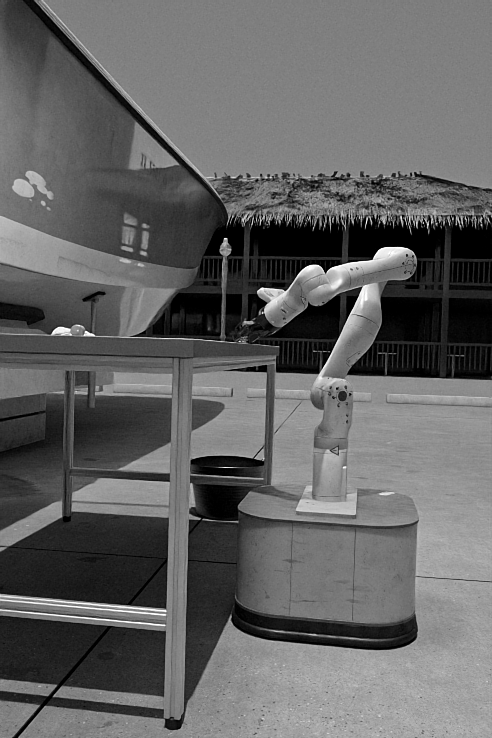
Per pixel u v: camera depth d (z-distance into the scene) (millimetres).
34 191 2965
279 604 1733
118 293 4761
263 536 1744
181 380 1296
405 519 1761
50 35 2947
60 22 3028
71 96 3221
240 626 1782
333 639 1702
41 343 1318
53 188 3144
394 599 1708
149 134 4453
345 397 1887
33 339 1321
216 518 2929
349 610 1704
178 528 1304
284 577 1729
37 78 2873
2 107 2624
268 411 2697
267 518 1734
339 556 1705
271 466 2700
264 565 1744
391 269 1927
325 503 1874
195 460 3116
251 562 1768
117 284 4217
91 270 3754
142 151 4346
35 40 2821
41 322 4529
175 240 5417
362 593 1698
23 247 2946
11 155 2734
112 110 3760
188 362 1286
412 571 1750
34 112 2880
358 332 1925
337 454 1887
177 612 1302
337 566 1706
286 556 1727
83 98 3360
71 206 3365
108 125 3725
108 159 3778
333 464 1886
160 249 5000
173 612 1310
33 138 2897
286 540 1726
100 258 3842
